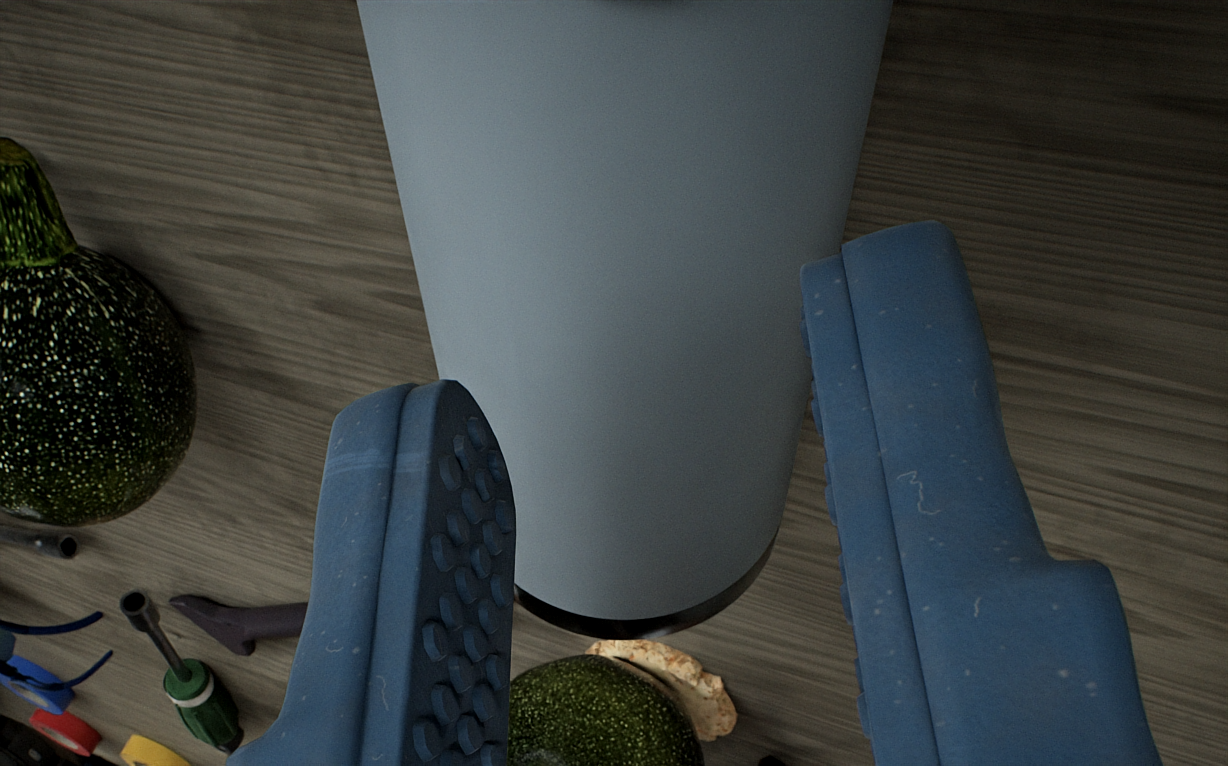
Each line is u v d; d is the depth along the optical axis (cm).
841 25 15.9
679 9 14.5
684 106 15.8
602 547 25.9
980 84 22.2
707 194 17.2
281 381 42.5
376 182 31.6
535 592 29.0
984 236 24.9
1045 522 31.3
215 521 56.0
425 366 37.8
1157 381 26.0
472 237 18.9
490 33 15.2
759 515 27.0
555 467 23.6
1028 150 22.9
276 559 56.6
